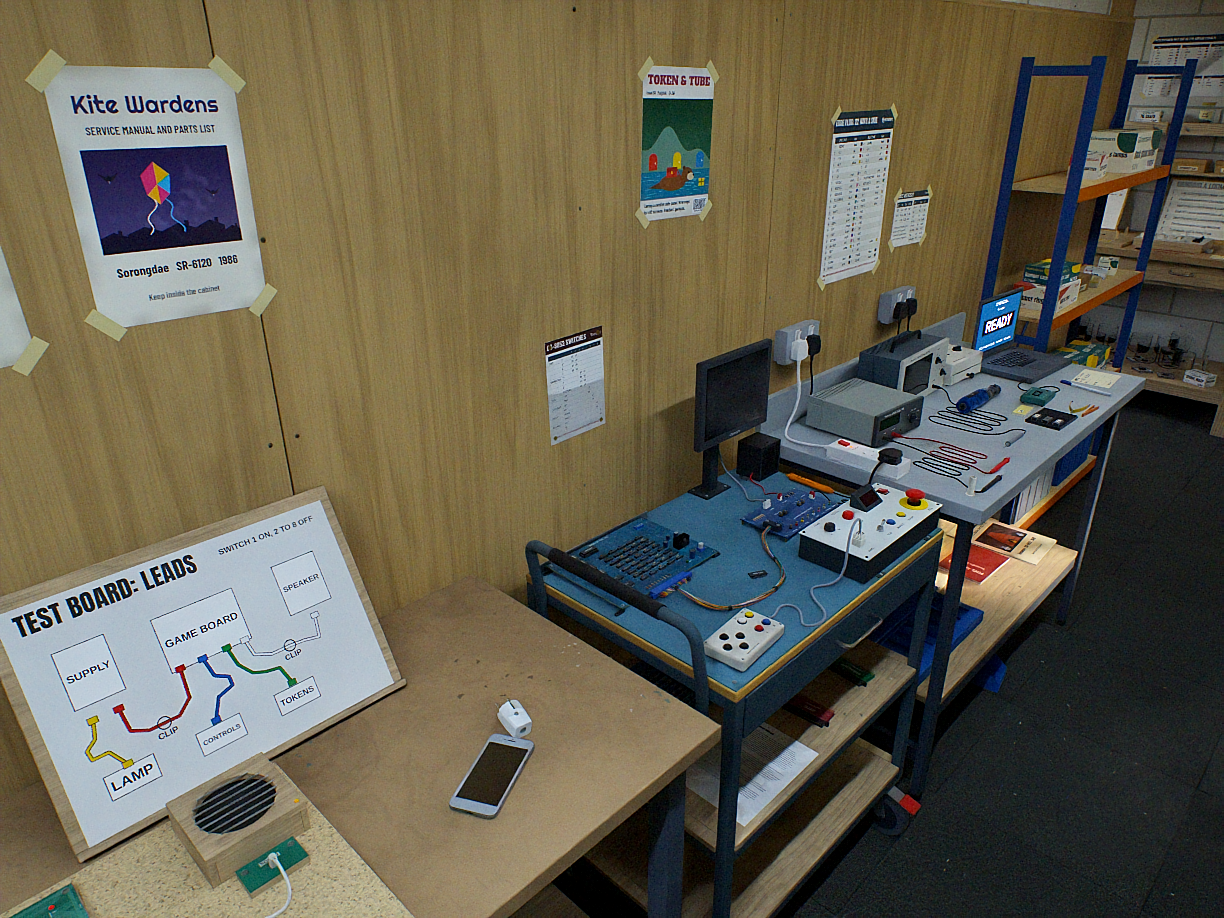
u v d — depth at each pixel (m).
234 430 1.200
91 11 0.947
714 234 1.849
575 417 1.695
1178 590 3.154
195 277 1.104
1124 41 3.351
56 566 1.083
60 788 1.017
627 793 1.112
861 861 2.077
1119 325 5.193
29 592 1.038
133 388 1.089
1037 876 2.036
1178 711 2.558
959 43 2.395
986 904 1.969
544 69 1.406
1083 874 2.041
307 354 1.247
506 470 1.601
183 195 1.066
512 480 1.620
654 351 1.815
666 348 1.841
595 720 1.238
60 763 1.021
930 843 2.125
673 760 1.165
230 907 0.949
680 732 1.215
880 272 2.442
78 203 0.988
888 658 2.001
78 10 0.938
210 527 1.182
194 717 1.120
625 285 1.692
